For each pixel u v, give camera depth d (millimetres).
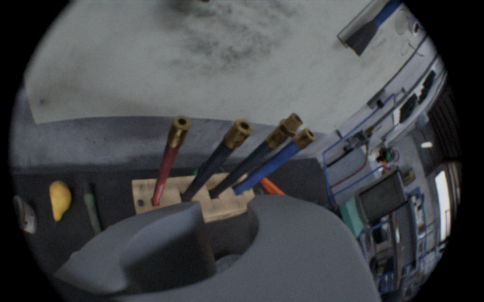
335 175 1315
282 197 78
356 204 355
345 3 118
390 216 1495
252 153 235
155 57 162
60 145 218
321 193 715
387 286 1030
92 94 155
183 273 60
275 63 233
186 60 185
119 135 303
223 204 347
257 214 53
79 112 163
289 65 242
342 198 1248
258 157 229
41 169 213
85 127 233
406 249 1293
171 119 330
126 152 361
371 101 454
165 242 55
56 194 176
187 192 278
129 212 321
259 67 233
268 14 149
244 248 414
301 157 881
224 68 218
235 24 156
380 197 296
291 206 58
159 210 72
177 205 84
